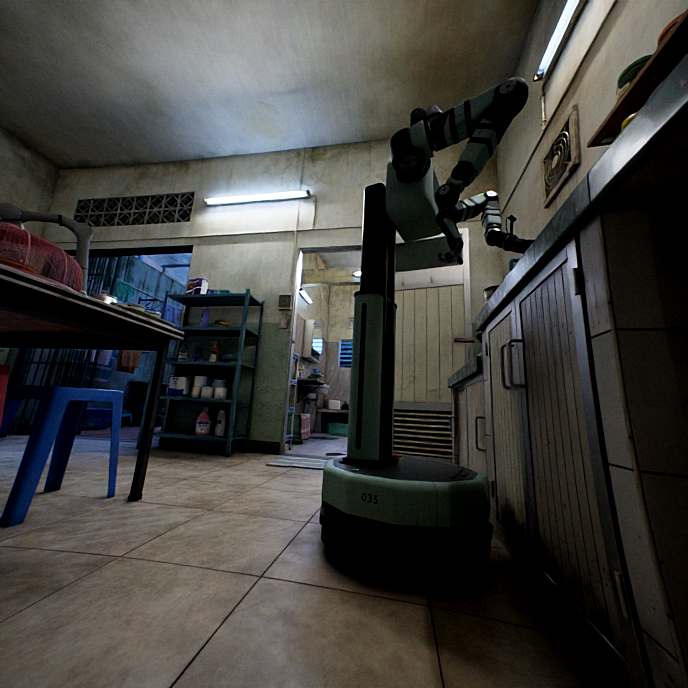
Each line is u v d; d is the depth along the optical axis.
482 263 2.827
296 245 3.224
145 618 0.621
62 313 1.019
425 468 1.008
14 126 3.561
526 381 0.785
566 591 0.608
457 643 0.596
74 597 0.685
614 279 0.486
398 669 0.529
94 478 1.641
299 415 3.754
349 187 3.264
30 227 3.785
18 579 0.757
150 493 1.411
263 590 0.716
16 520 1.055
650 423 0.438
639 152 0.412
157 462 2.123
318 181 3.352
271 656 0.539
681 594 0.398
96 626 0.603
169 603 0.663
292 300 3.092
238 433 2.891
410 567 0.748
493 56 2.566
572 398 0.576
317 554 0.902
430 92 2.837
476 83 2.755
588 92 1.590
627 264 0.488
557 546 0.634
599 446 0.495
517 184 2.455
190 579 0.749
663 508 0.416
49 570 0.788
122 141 3.582
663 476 0.423
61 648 0.559
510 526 0.888
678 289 0.468
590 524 0.527
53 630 0.599
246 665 0.521
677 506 0.415
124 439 3.262
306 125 3.216
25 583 0.740
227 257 3.348
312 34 2.474
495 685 0.520
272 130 3.297
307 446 3.546
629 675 0.462
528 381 0.773
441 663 0.548
